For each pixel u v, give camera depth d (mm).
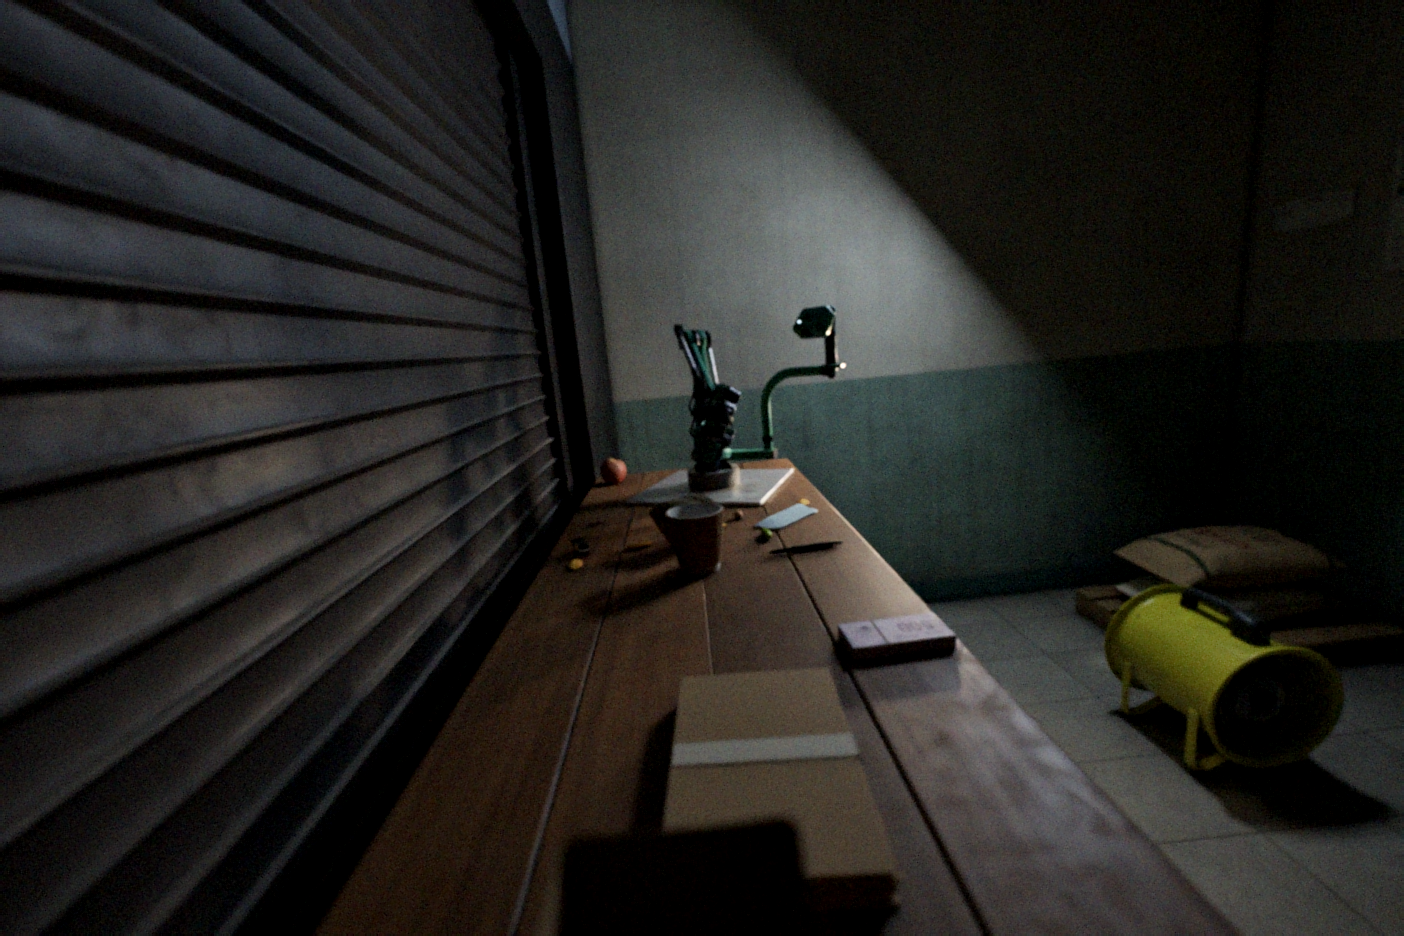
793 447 2750
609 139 2469
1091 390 2739
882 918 410
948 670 699
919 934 397
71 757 396
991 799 503
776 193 2531
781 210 2546
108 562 422
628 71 2420
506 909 444
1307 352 2424
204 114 573
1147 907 400
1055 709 2036
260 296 614
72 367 417
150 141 502
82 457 422
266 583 594
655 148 2481
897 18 2410
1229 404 2772
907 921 406
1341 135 2228
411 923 439
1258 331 2621
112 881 414
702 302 2612
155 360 489
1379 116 2101
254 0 650
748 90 2448
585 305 2160
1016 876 431
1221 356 2726
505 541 1356
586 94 2432
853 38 2420
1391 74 2050
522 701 721
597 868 252
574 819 526
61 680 385
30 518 387
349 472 737
